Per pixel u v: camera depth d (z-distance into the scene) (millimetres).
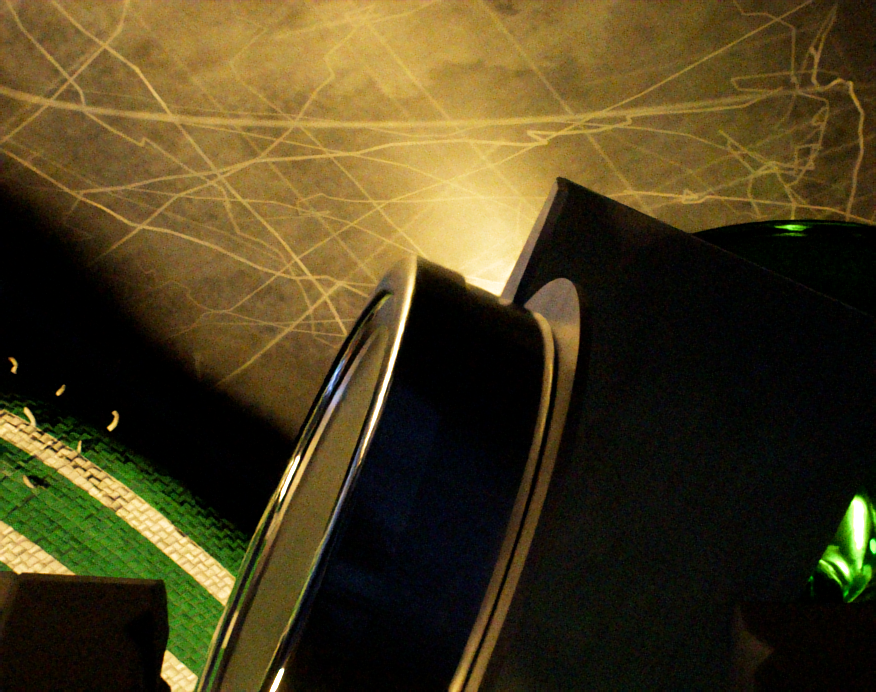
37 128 236
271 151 237
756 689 127
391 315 146
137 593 134
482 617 126
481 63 228
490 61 228
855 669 128
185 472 254
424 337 134
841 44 225
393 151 236
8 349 250
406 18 224
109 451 249
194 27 226
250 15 224
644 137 234
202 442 263
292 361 259
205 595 260
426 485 128
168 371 261
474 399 132
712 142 234
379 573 125
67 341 252
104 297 253
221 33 226
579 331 137
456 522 127
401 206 242
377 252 247
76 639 129
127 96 232
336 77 230
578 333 137
